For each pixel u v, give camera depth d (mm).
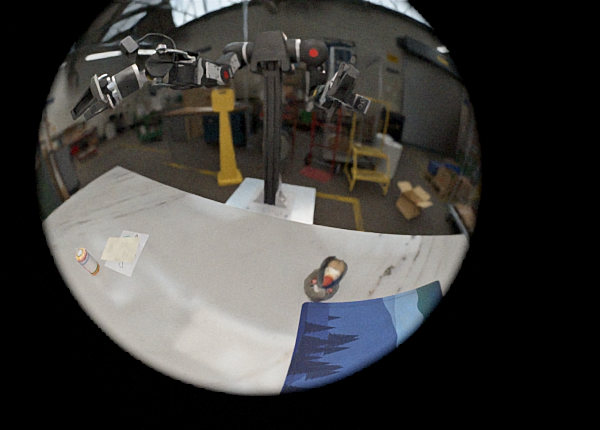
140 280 193
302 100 3715
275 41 421
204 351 106
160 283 201
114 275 179
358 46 2932
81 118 3654
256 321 162
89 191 426
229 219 367
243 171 2129
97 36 2029
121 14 1916
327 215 1345
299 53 429
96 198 393
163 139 3860
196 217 369
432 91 2275
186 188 1767
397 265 200
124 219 331
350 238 295
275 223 355
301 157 2528
